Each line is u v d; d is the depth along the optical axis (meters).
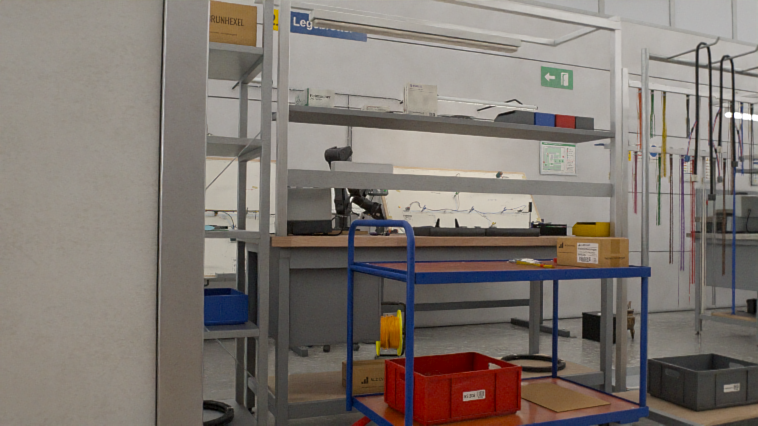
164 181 0.860
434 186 2.831
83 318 0.828
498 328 5.779
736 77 7.417
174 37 0.866
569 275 2.221
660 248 6.907
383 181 2.738
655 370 2.891
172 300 0.862
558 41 3.636
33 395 0.803
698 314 5.482
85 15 0.832
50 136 0.815
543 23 6.341
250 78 2.845
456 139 5.941
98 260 0.836
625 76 3.282
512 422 2.193
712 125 2.600
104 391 0.836
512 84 6.188
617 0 6.784
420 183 2.805
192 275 0.872
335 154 3.060
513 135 3.196
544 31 6.344
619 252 2.398
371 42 5.625
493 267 2.368
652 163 6.876
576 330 5.696
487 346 4.924
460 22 5.974
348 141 5.516
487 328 5.774
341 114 2.644
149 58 0.863
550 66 6.366
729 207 5.453
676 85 7.033
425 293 5.800
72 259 0.823
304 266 2.612
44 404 0.808
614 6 6.767
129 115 0.852
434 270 2.186
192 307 0.872
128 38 0.853
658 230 6.899
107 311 0.839
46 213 0.812
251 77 2.825
